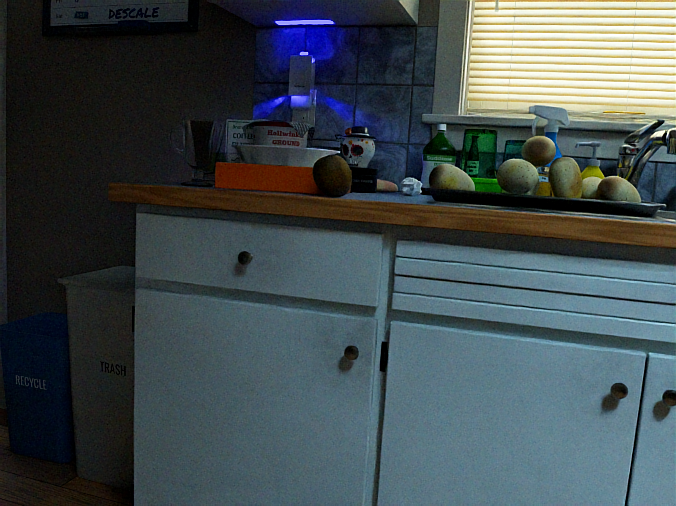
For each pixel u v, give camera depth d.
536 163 1.218
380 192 1.663
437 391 1.174
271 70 1.859
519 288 1.114
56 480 1.836
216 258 1.283
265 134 1.591
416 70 1.732
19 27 2.129
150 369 1.362
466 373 1.154
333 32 1.790
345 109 1.805
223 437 1.325
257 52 1.866
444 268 1.145
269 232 1.242
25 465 1.910
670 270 1.035
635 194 1.132
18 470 1.875
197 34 1.929
